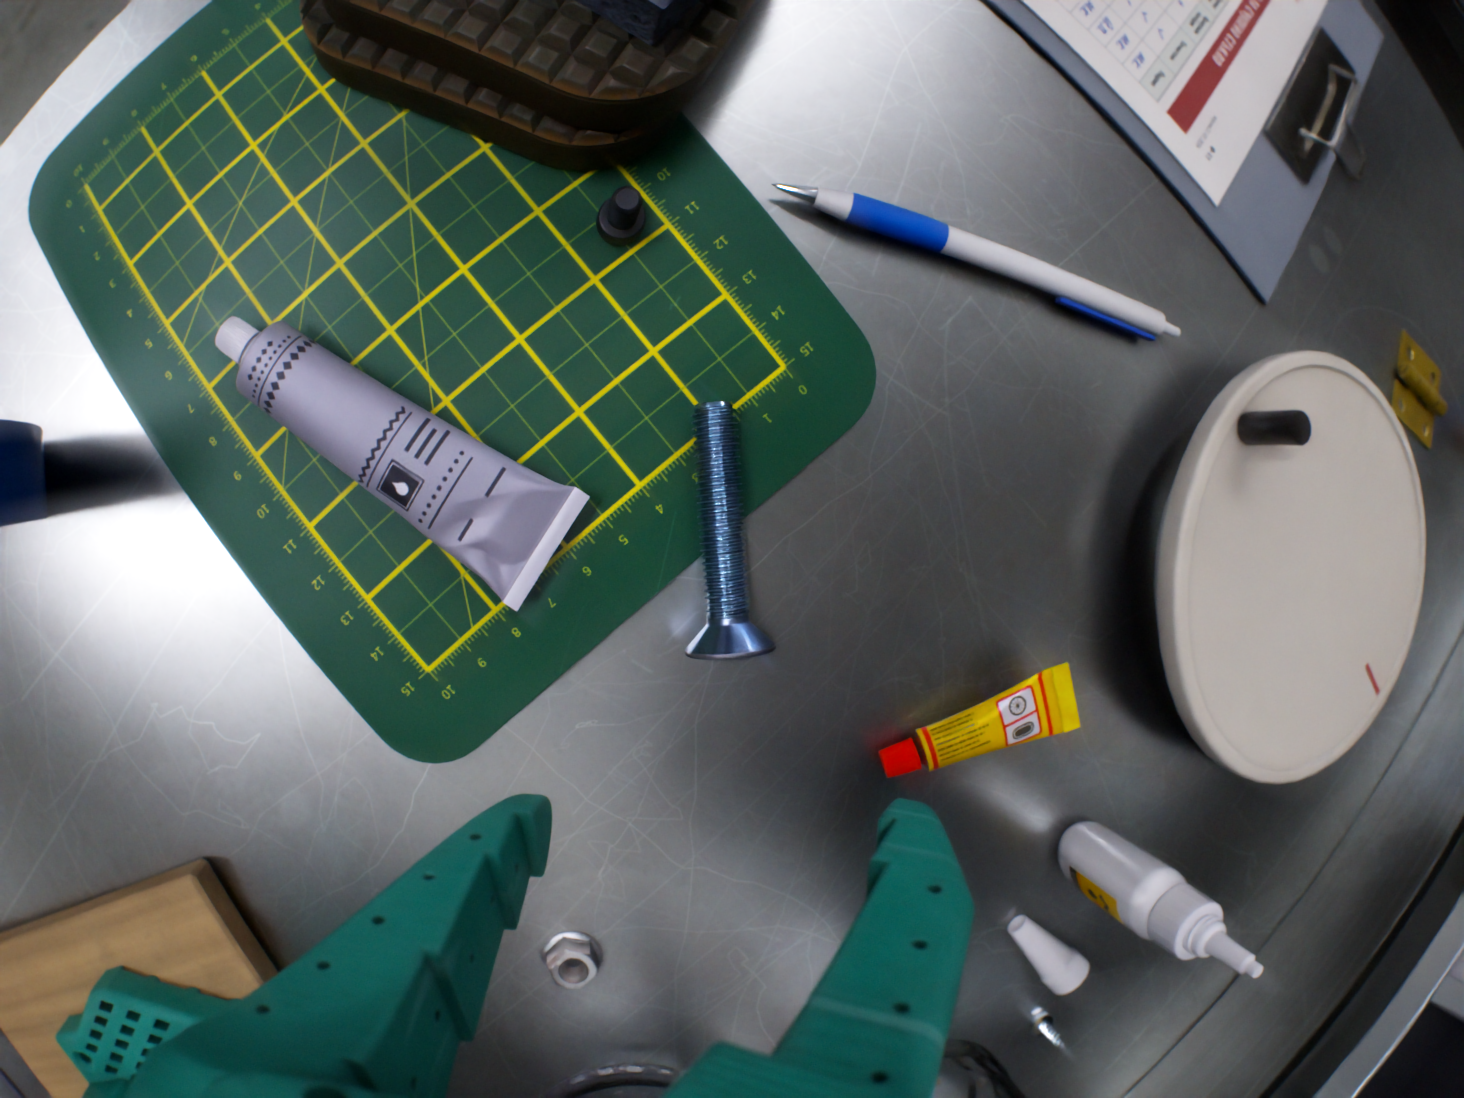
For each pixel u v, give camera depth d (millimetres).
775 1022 260
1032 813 273
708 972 254
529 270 223
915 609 257
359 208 210
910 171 245
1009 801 271
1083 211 259
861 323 246
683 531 238
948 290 251
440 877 95
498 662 230
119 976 190
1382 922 265
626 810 243
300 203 206
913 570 256
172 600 210
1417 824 284
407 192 213
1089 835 262
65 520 199
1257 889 306
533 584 221
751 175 235
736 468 229
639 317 230
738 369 237
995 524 260
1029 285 253
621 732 241
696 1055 256
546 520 220
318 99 203
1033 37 248
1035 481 262
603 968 246
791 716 252
